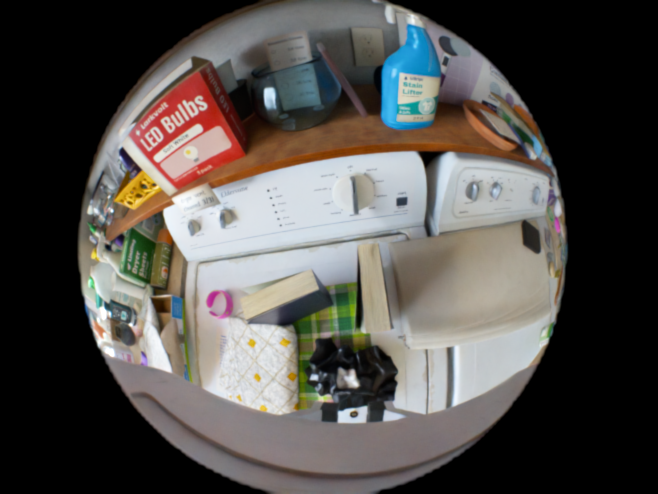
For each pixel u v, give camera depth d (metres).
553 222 0.332
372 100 0.321
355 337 0.380
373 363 0.332
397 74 0.182
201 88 0.165
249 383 0.340
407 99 0.216
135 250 0.439
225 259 0.519
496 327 0.293
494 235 0.385
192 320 0.447
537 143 0.185
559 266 0.258
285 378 0.340
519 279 0.326
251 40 0.214
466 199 0.374
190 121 0.205
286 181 0.372
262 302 0.253
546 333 0.174
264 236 0.462
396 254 0.417
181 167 0.272
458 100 0.286
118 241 0.456
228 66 0.223
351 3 0.125
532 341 0.239
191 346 0.419
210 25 0.088
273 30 0.202
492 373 0.267
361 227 0.451
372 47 0.255
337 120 0.304
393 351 0.356
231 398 0.335
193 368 0.393
